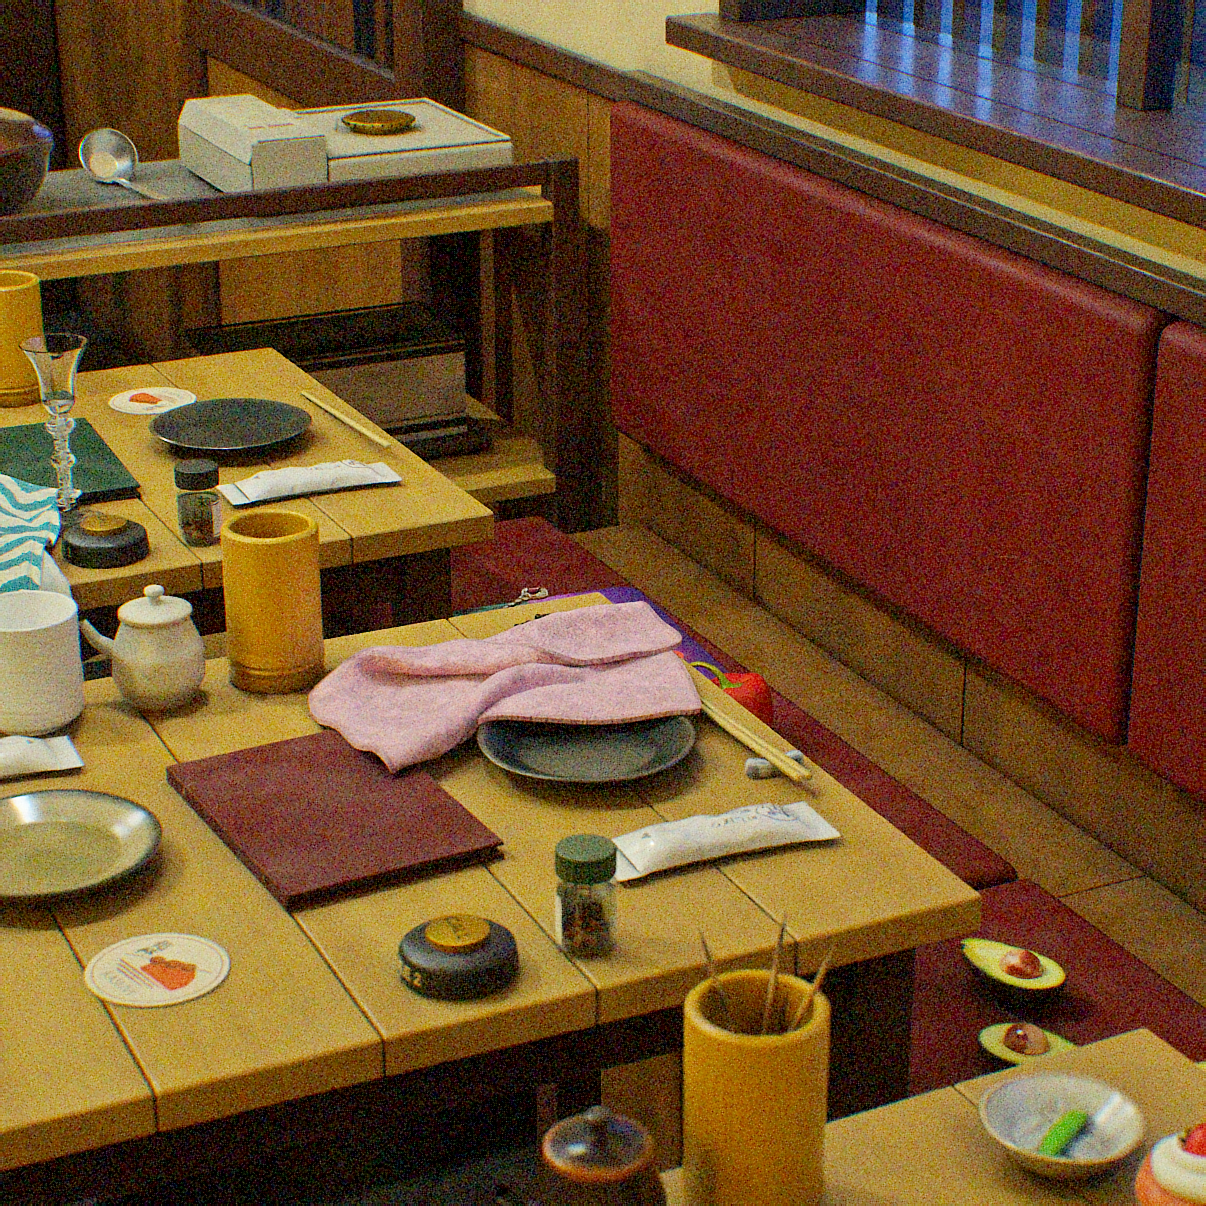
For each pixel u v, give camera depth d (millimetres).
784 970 1685
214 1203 2614
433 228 3065
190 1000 1611
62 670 1951
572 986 1627
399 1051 1579
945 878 1757
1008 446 2399
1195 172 2141
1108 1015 2095
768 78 2670
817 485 2734
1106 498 2274
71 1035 1574
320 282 4080
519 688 1999
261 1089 1546
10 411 2704
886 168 2565
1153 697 2260
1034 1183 1431
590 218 3248
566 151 3279
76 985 1629
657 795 1874
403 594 2453
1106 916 2322
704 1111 1356
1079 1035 2067
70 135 5479
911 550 2584
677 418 3005
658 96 2959
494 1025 1602
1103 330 2238
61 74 5463
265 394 2757
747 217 2775
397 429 3282
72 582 2261
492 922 1656
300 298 4180
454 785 1890
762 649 2883
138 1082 1526
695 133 2872
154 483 2497
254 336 3318
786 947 1679
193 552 2331
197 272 4811
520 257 3463
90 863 1759
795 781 1868
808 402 2722
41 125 3051
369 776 1875
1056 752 2504
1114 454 2253
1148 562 2235
